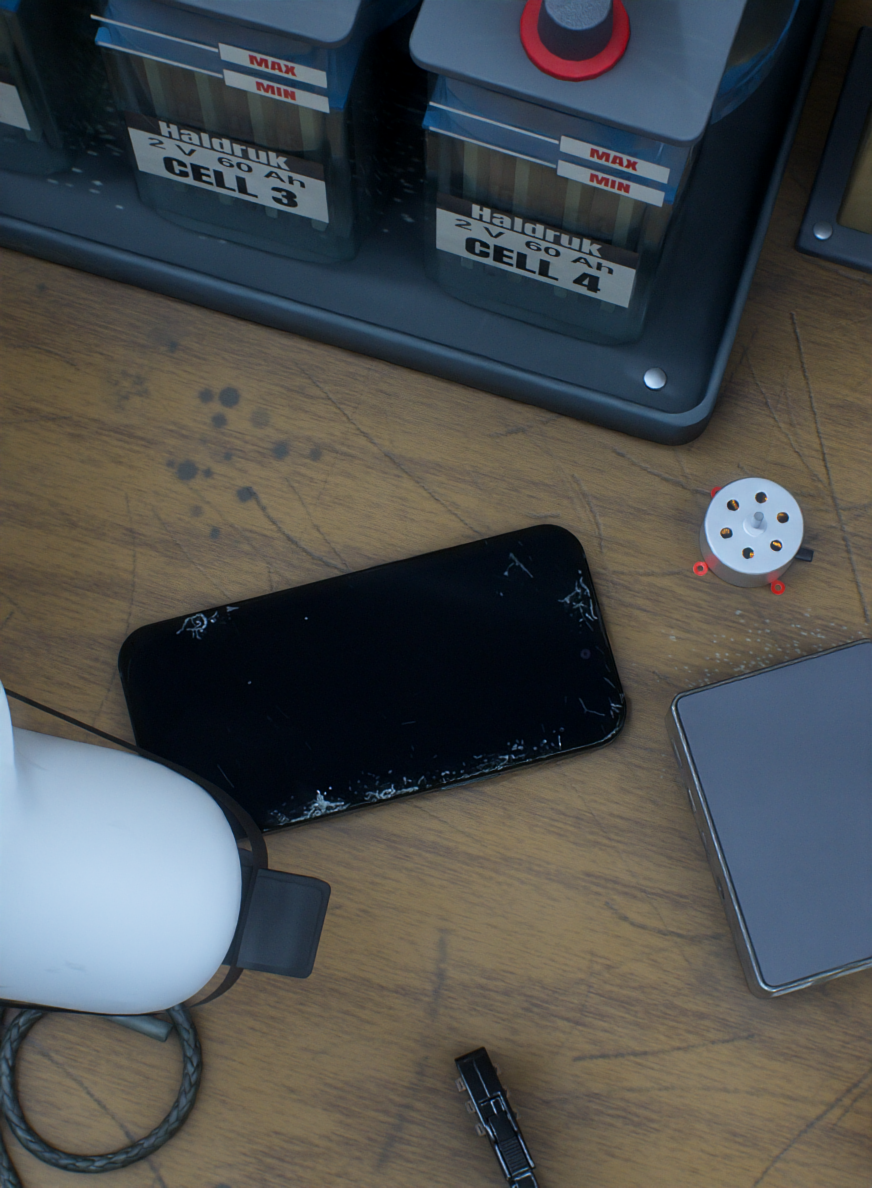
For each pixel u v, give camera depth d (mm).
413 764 903
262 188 881
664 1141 888
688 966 899
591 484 932
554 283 888
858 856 878
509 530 929
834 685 889
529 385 912
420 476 933
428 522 930
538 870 906
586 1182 885
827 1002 897
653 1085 892
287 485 932
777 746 885
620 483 932
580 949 901
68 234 919
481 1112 866
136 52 801
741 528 908
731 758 884
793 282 947
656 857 907
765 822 880
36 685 918
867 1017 896
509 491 932
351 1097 891
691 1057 893
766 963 871
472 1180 885
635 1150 887
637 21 756
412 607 914
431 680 909
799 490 932
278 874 590
